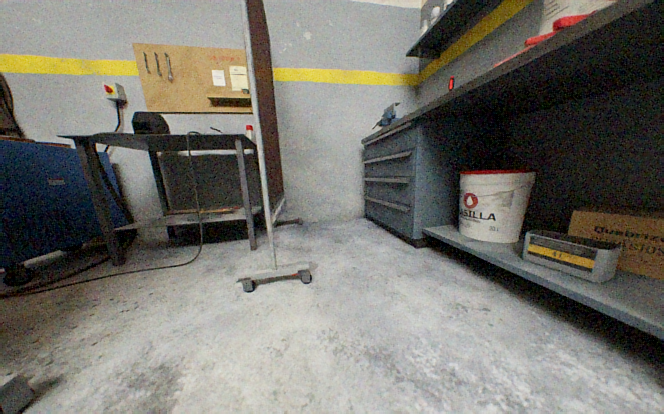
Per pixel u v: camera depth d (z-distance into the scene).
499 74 0.601
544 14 0.973
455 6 1.236
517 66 0.553
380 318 0.660
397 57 1.886
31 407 0.446
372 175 1.735
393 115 1.451
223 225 1.891
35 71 1.420
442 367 0.487
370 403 0.420
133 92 1.553
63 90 1.470
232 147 1.597
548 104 0.921
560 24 0.445
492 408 0.400
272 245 0.824
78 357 0.570
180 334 0.636
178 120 1.648
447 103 0.832
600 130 0.828
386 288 0.827
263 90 0.978
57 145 1.319
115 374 0.513
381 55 1.854
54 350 0.599
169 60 1.541
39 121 1.480
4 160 0.974
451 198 1.184
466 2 1.211
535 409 0.395
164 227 1.794
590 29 0.415
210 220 1.298
